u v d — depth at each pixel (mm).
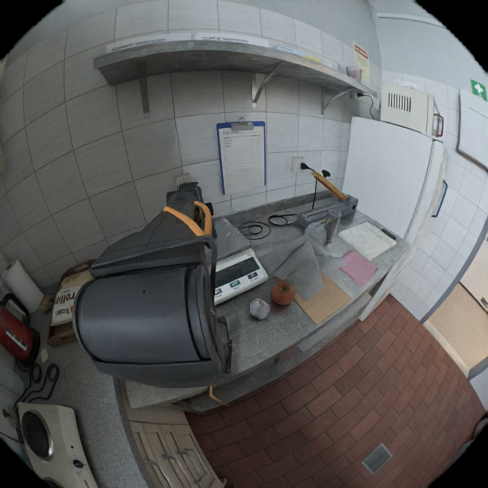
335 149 970
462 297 1124
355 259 664
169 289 85
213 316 110
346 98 773
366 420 670
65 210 515
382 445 455
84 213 568
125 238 136
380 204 866
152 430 380
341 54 563
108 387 312
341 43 508
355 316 1157
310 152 907
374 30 406
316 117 788
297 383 1009
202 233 118
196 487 263
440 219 835
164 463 280
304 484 397
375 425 612
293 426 770
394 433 490
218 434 759
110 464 135
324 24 404
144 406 309
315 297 548
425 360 835
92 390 292
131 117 475
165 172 657
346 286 572
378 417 652
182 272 96
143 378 87
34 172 360
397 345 1047
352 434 621
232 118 643
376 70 683
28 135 266
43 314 455
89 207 569
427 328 1055
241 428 792
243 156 751
